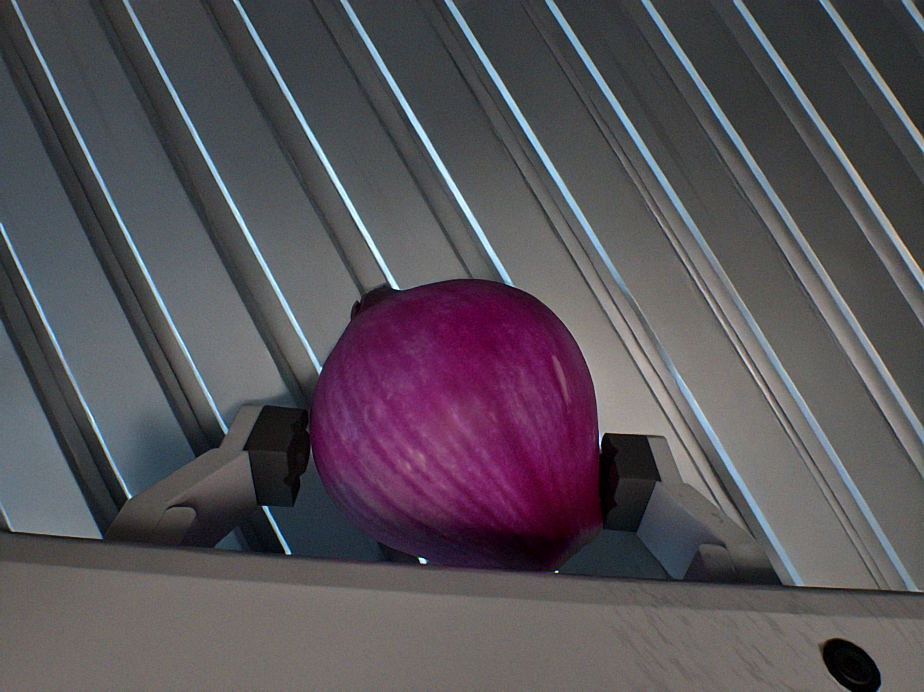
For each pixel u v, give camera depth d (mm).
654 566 182
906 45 208
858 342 190
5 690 72
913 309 202
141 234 172
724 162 207
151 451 163
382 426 115
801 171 195
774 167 195
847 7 208
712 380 181
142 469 162
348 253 189
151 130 178
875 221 198
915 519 179
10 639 78
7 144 173
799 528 176
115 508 168
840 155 199
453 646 84
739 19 208
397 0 192
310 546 163
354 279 176
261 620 84
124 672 76
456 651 83
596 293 195
